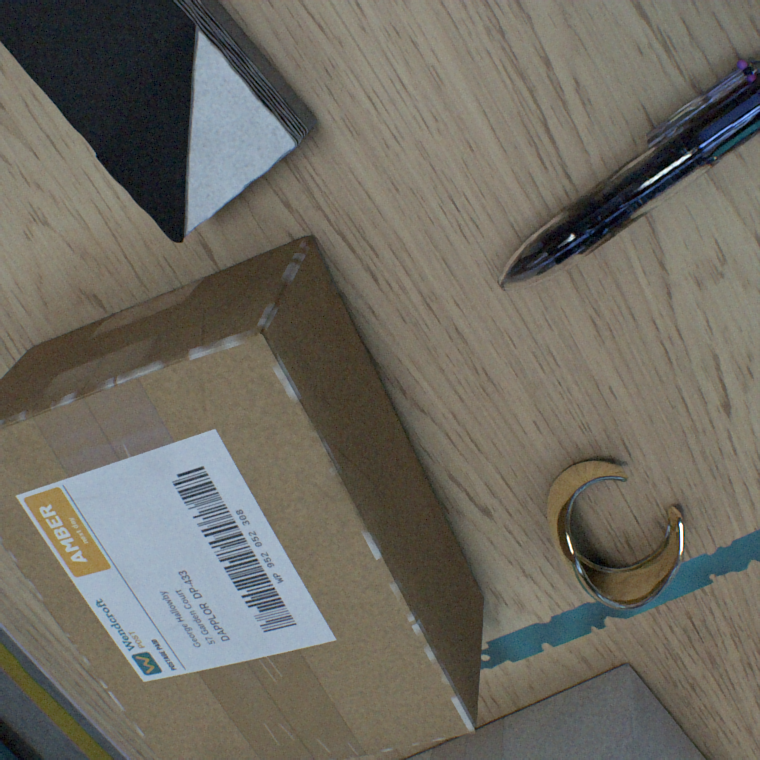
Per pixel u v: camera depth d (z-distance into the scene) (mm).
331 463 339
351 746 405
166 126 326
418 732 396
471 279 396
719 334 394
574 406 418
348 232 393
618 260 385
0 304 426
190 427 338
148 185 330
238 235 399
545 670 490
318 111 371
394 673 381
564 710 480
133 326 380
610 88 354
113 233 404
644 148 363
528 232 384
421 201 383
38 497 361
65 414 342
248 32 359
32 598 510
